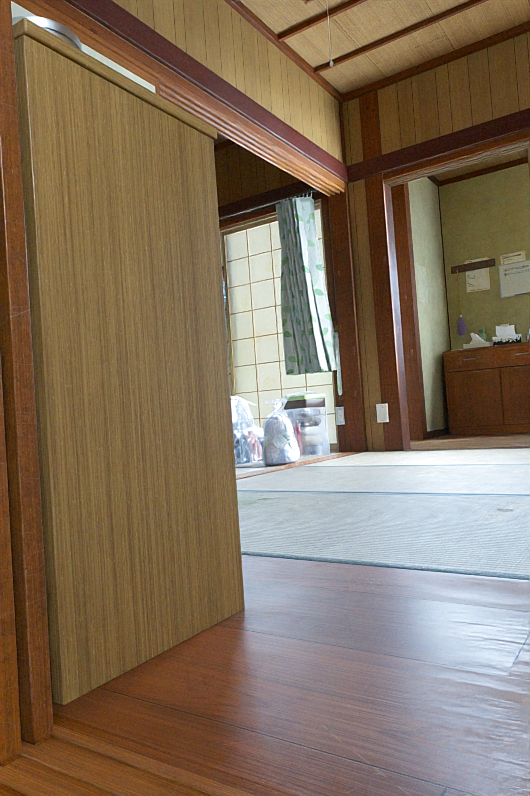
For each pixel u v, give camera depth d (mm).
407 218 4962
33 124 656
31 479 569
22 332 573
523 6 3265
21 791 485
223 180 4630
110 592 696
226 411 906
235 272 4638
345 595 940
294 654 724
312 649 736
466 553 1149
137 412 753
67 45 699
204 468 853
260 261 4508
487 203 5513
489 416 5114
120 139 764
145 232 789
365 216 3984
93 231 715
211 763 509
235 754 520
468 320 5620
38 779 502
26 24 654
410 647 722
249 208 4379
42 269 651
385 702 592
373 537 1346
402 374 3938
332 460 3484
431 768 481
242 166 4530
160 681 676
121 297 745
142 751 535
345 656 708
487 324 5526
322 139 3796
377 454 3697
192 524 823
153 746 542
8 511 545
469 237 5605
